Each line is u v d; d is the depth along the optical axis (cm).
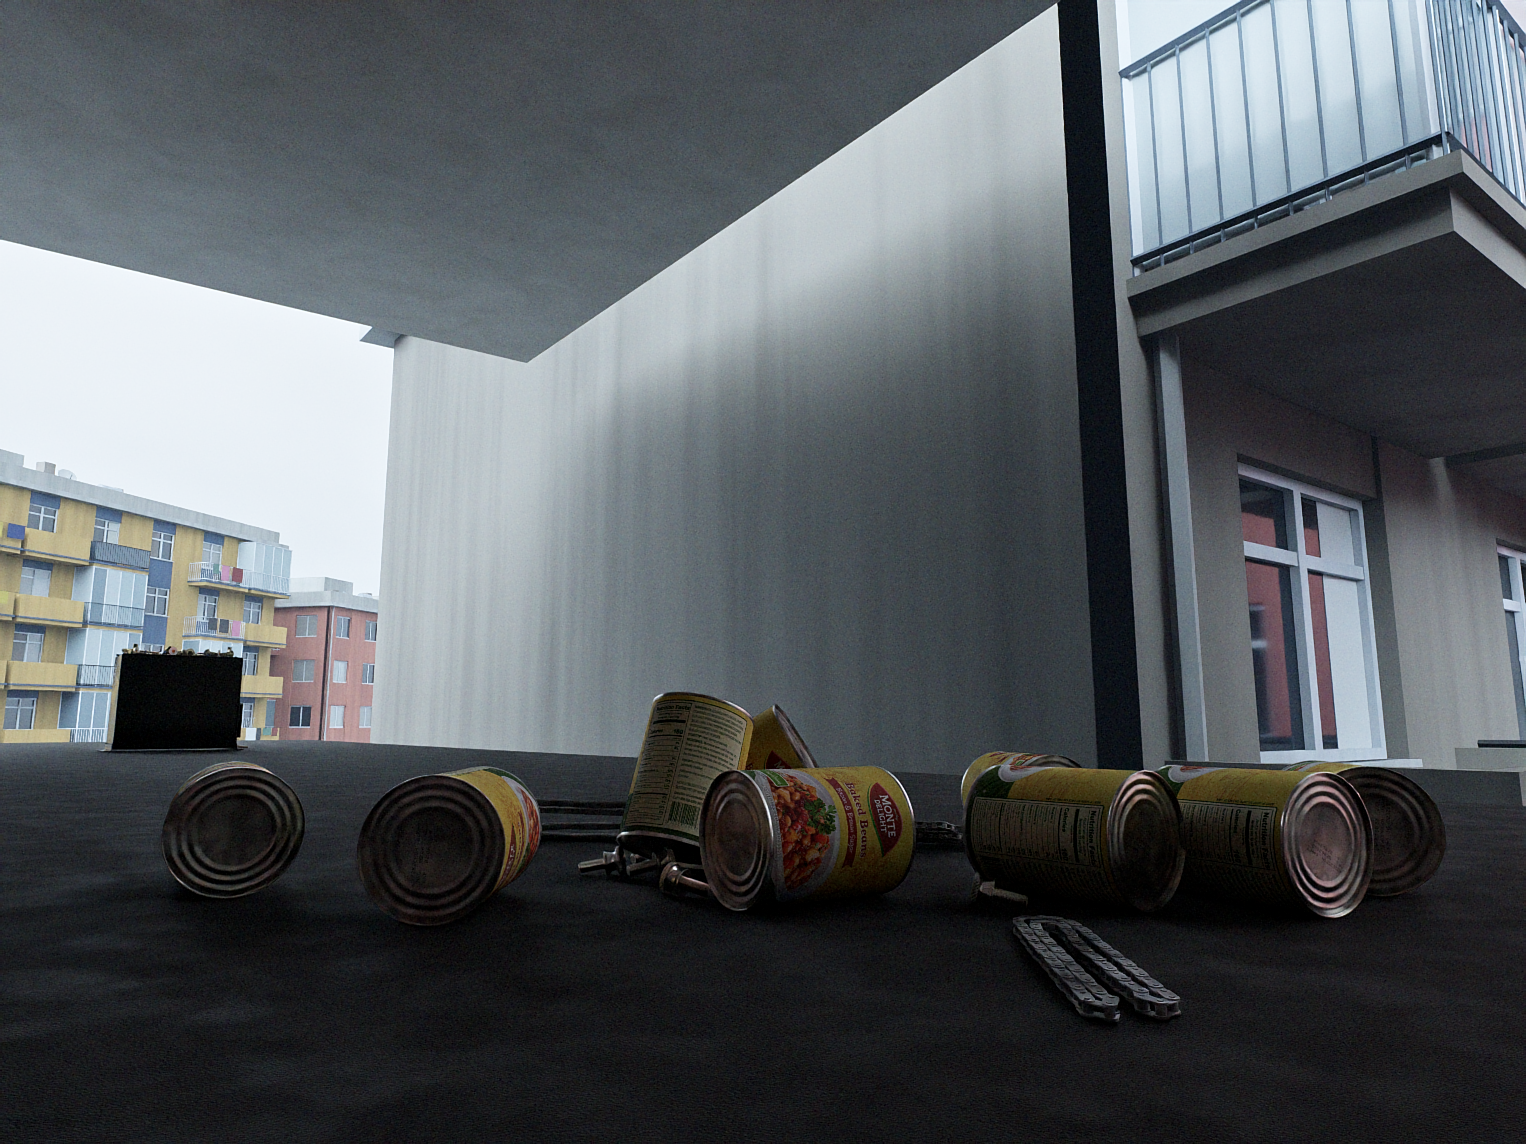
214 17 363.7
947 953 44.1
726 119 425.5
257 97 410.3
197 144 443.6
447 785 51.5
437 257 551.7
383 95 409.1
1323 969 41.2
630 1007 35.8
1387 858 58.6
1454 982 39.2
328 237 528.8
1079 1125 25.3
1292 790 52.2
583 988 38.4
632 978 39.9
